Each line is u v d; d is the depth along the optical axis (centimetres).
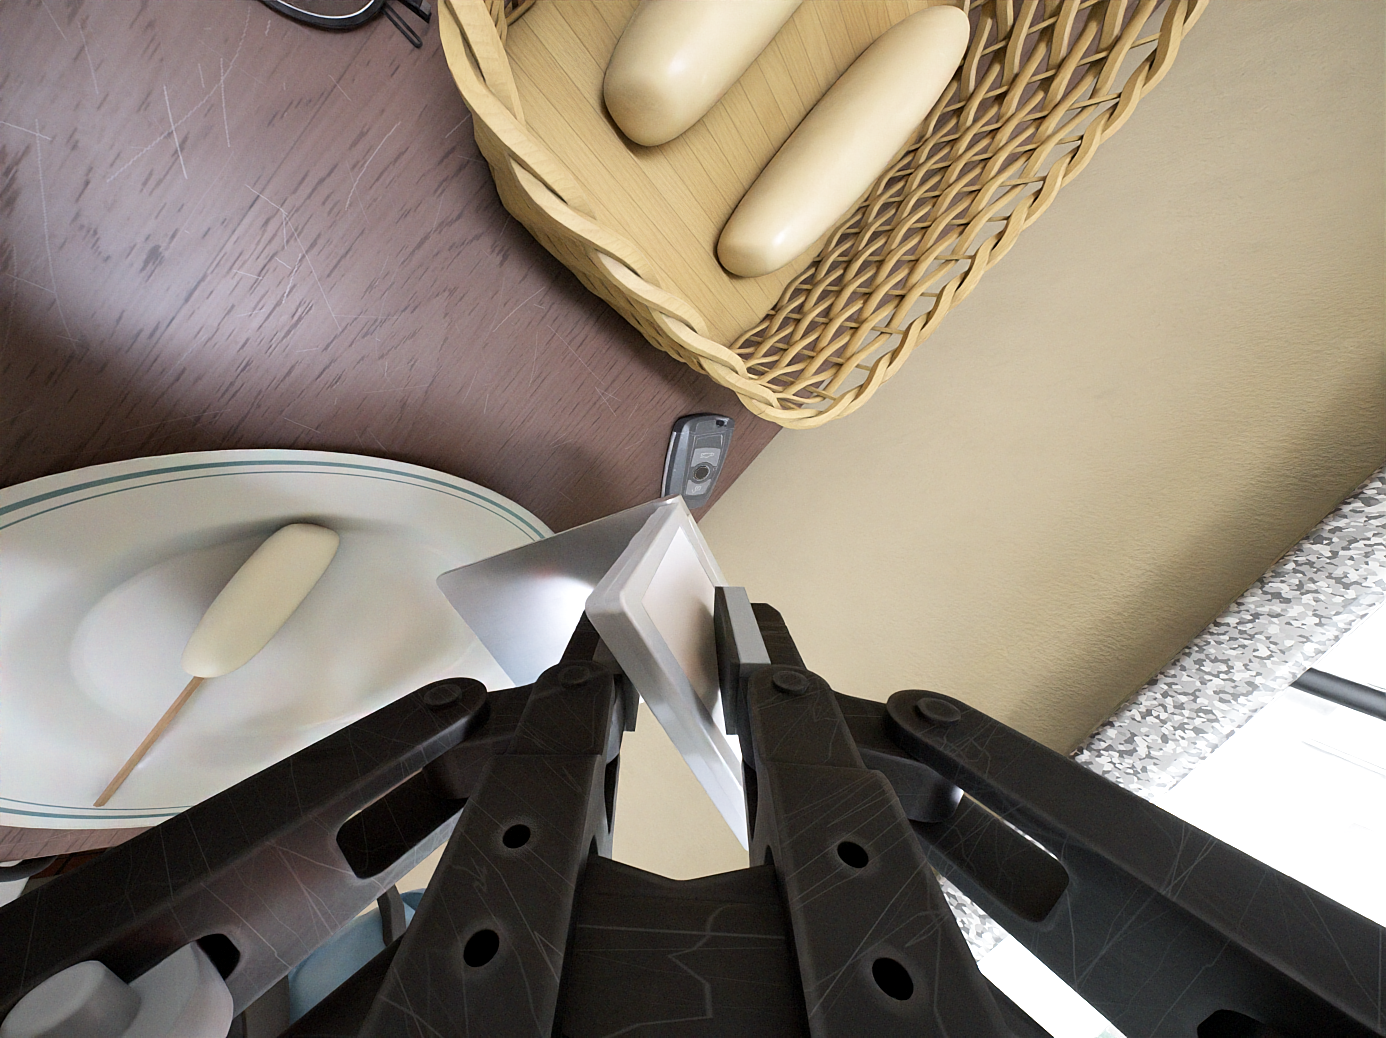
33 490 13.0
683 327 14.3
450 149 15.3
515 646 14.6
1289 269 20.4
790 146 18.8
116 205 12.4
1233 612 15.0
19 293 12.4
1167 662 15.6
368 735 6.0
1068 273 26.4
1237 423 19.1
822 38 18.8
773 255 19.3
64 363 13.5
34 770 17.3
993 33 23.4
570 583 14.4
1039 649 19.8
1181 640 17.4
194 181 12.9
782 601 28.2
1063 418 23.2
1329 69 22.9
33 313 12.7
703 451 27.3
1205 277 22.2
